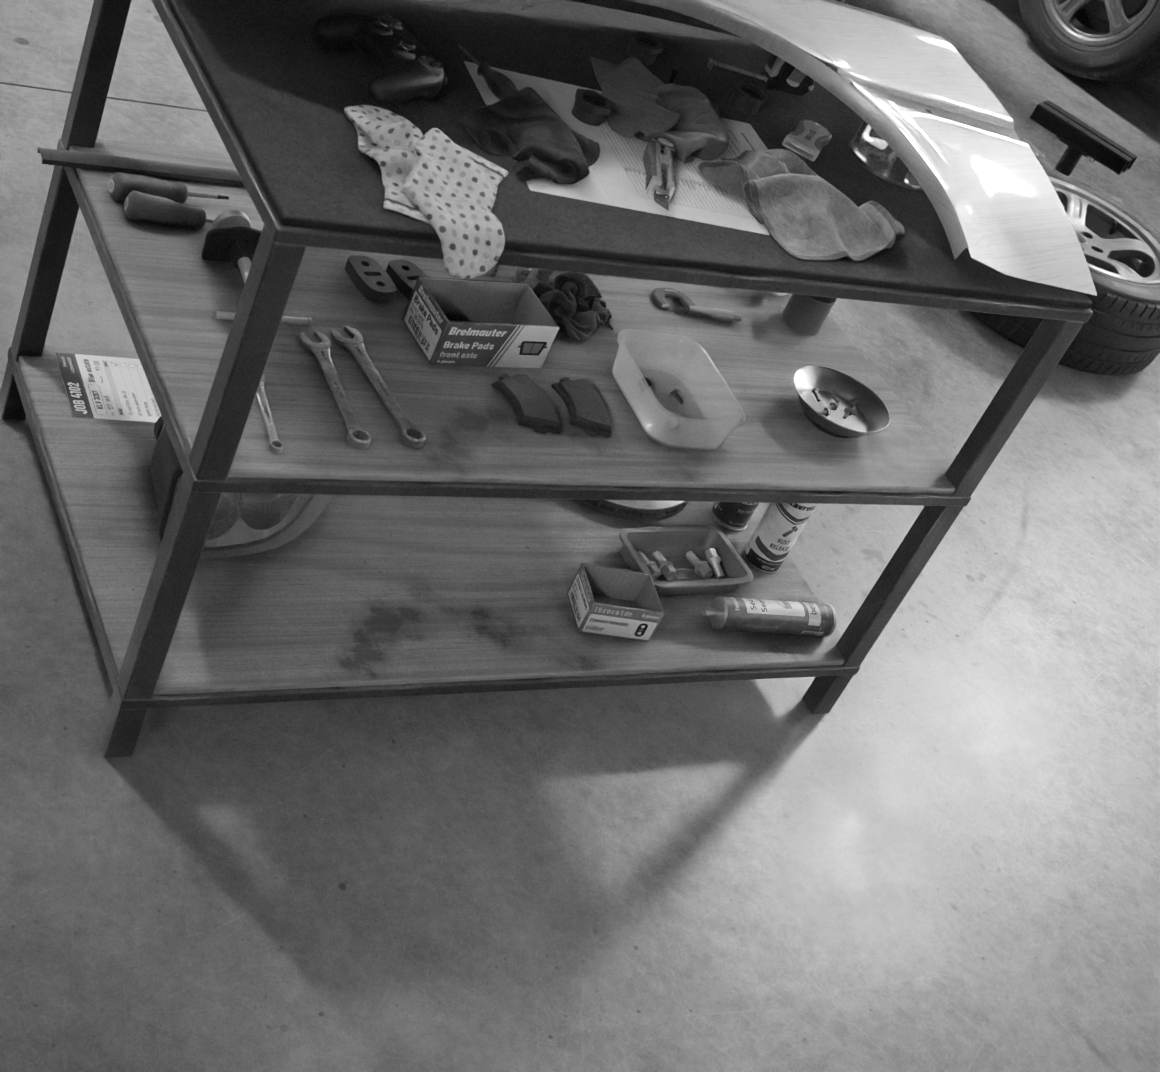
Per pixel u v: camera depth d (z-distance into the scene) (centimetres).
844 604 309.4
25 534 247.3
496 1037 212.2
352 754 238.6
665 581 273.4
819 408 256.1
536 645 250.8
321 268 237.4
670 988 228.1
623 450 231.0
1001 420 248.8
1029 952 258.8
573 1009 219.7
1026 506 360.7
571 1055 214.3
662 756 261.5
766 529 282.1
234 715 236.0
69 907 203.8
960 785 282.7
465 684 241.0
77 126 236.1
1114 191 528.2
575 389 235.7
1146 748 310.3
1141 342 417.1
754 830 256.7
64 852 209.3
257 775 229.5
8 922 199.3
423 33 224.5
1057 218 243.6
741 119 242.2
